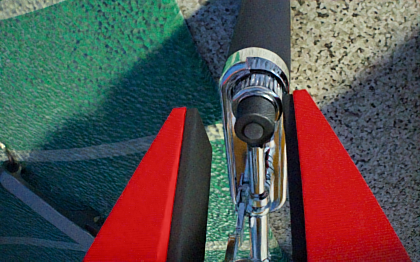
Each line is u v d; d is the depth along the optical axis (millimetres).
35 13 140
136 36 138
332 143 60
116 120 165
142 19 134
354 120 149
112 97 158
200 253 65
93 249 56
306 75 141
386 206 174
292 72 142
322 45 133
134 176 66
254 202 80
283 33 85
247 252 202
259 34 80
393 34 126
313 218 52
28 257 252
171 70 144
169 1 129
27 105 168
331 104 147
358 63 135
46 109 168
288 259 207
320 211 52
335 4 124
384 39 128
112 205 199
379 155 158
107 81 154
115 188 191
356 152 158
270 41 79
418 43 126
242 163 88
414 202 170
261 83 72
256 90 72
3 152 191
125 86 153
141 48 141
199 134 75
